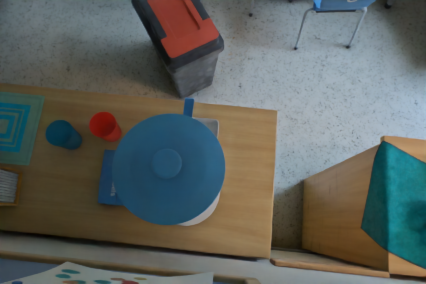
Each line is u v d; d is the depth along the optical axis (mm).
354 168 1066
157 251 853
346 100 1767
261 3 1919
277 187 1644
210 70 1563
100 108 939
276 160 1680
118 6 1906
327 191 1295
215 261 762
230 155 906
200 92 1772
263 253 841
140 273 425
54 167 894
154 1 1341
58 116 931
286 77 1799
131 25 1875
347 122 1735
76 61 1814
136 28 1870
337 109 1753
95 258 603
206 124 924
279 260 793
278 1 1923
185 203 489
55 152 905
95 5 1907
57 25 1871
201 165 502
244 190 882
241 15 1897
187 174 498
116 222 858
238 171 895
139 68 1806
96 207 867
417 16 1904
